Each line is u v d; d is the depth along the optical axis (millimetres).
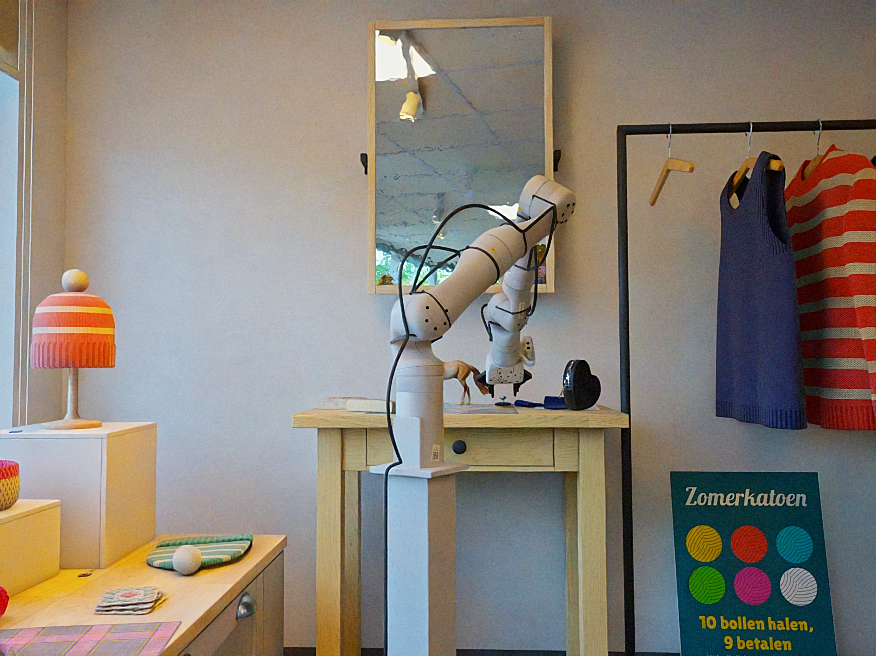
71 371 1895
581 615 1872
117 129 2395
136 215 2379
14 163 2146
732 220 2014
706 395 2271
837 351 1792
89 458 1745
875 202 1714
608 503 2270
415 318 1446
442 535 1464
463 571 2281
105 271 2376
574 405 1939
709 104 2311
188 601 1496
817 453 2248
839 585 2228
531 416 1837
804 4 2311
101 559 1734
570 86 2333
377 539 2297
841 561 2230
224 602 1544
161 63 2398
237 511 2321
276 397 2332
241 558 1816
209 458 2333
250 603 1661
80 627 1353
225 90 2385
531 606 2266
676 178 2305
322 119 2366
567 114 2330
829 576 2230
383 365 2321
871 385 1658
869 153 2281
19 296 2149
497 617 2270
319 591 1891
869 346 1659
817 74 2299
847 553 2231
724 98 2309
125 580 1643
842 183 1792
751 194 1888
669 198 2303
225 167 2373
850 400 1776
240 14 2394
